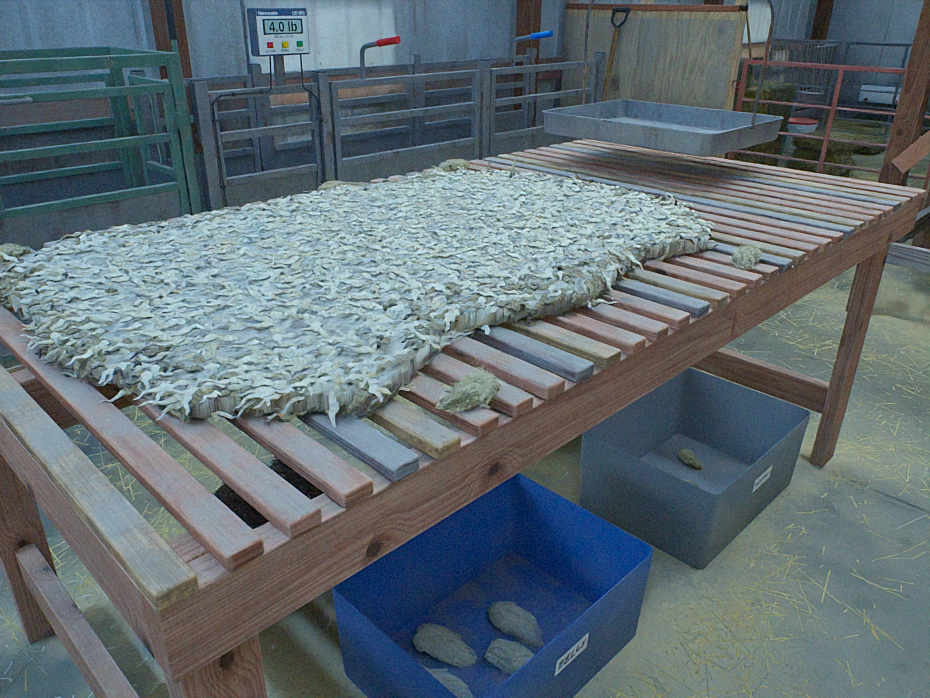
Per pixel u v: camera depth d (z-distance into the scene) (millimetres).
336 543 739
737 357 2358
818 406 2212
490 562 1836
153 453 784
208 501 710
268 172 3031
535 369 967
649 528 1899
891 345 3038
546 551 1795
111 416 852
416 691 1316
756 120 2093
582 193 1709
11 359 2550
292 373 879
